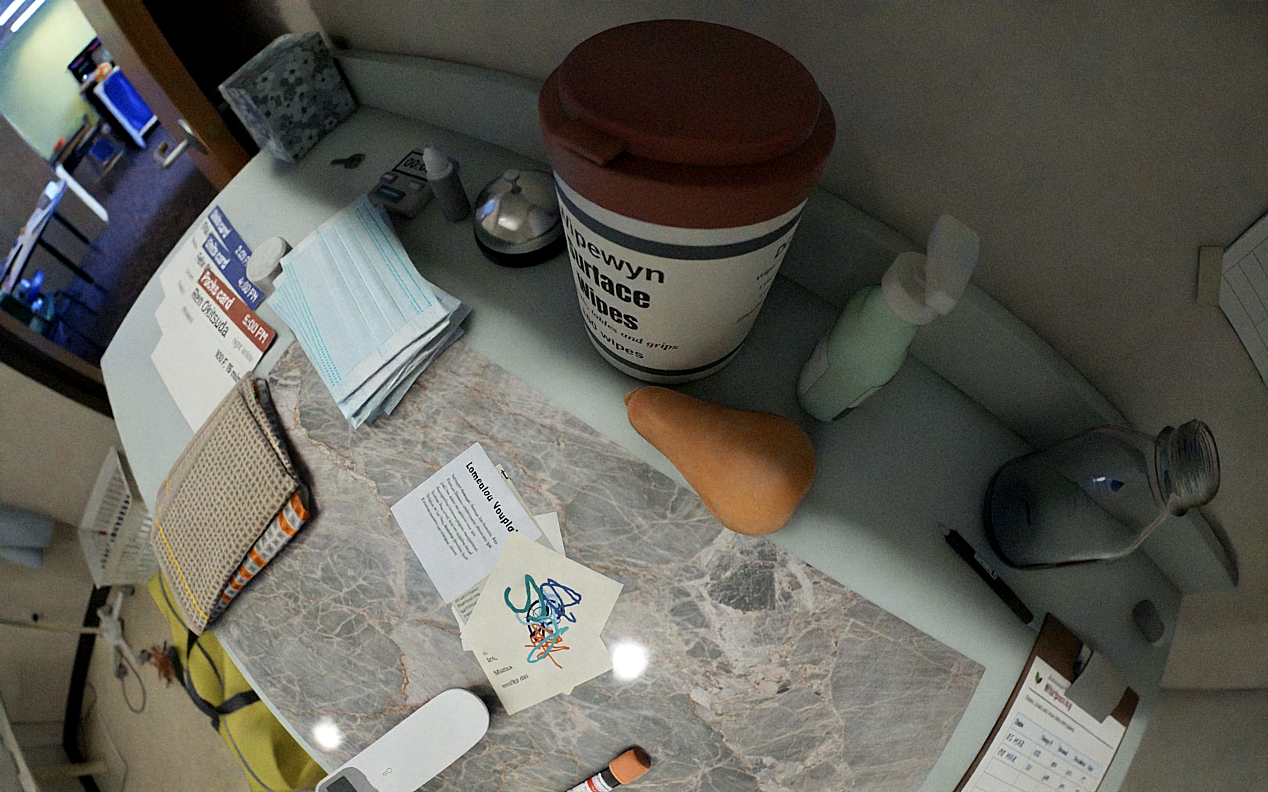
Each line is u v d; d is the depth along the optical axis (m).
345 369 0.268
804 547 0.256
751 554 0.253
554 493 0.270
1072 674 0.196
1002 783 0.173
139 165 2.213
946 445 0.274
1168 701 0.296
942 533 0.253
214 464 0.253
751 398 0.291
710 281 0.184
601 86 0.137
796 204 0.153
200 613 0.212
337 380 0.266
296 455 0.281
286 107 0.353
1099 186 0.125
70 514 0.785
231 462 0.253
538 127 0.334
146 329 0.340
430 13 0.287
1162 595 0.202
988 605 0.231
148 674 0.892
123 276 1.646
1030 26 0.096
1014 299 0.219
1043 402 0.232
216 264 0.358
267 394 0.295
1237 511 0.120
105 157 2.524
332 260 0.302
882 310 0.196
